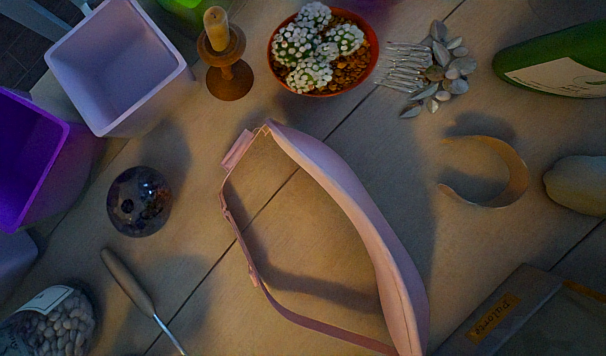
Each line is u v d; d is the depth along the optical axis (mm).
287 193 337
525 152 296
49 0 1426
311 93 291
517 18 315
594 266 274
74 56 353
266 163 347
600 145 285
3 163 406
